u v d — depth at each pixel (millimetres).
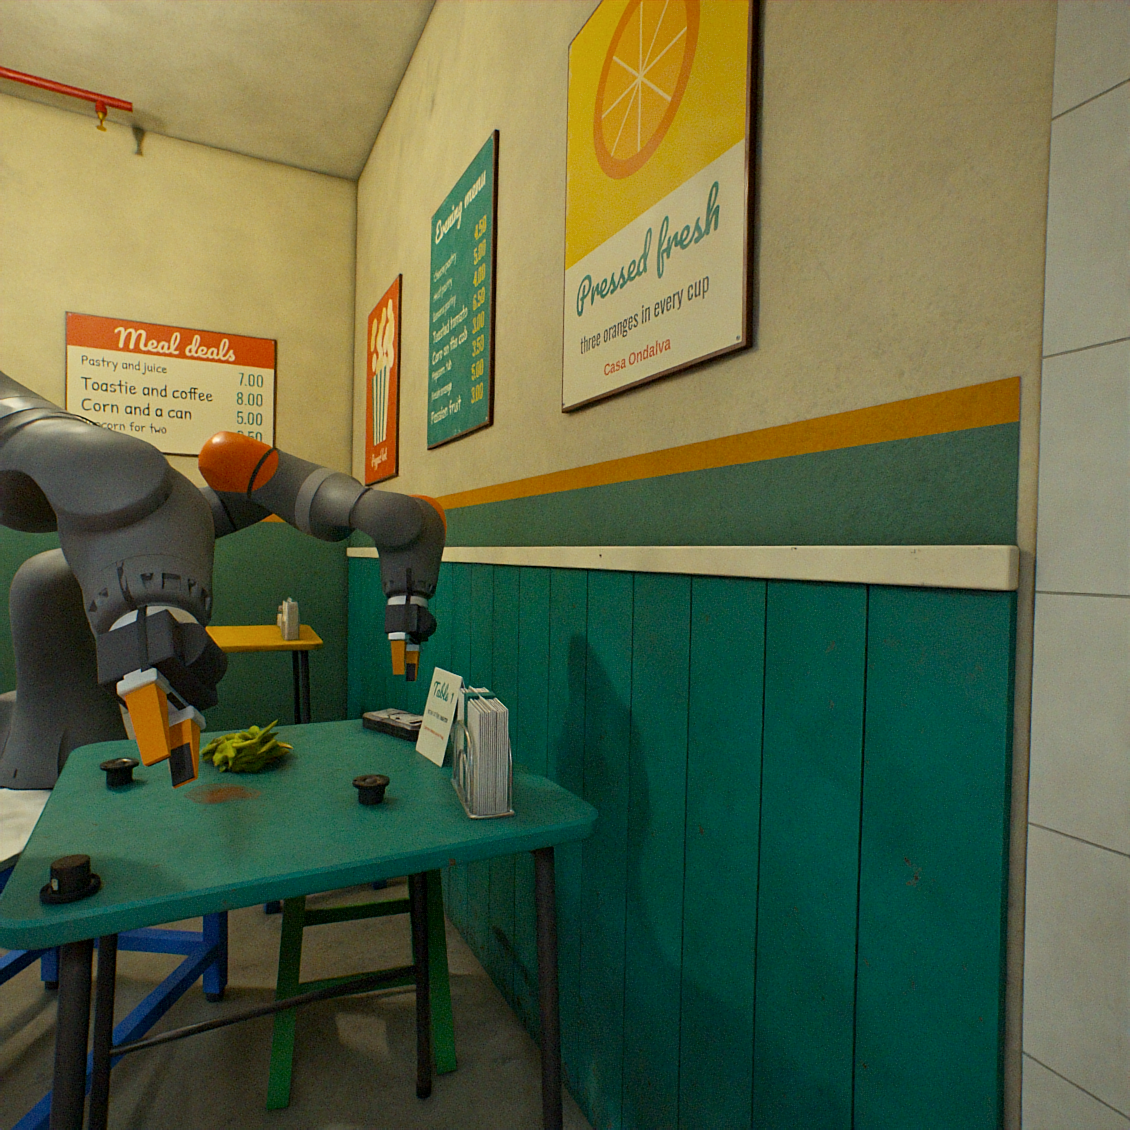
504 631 1629
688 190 1025
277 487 1317
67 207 2784
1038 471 606
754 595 901
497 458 1705
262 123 2834
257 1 2206
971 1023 644
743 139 921
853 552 755
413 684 2304
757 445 913
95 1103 1062
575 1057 1314
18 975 1674
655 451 1117
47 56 2477
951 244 677
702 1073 984
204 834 749
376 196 2918
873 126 757
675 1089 1039
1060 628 586
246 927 1903
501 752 819
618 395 1218
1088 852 567
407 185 2477
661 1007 1072
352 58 2451
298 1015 1546
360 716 3047
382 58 2449
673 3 1060
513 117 1636
